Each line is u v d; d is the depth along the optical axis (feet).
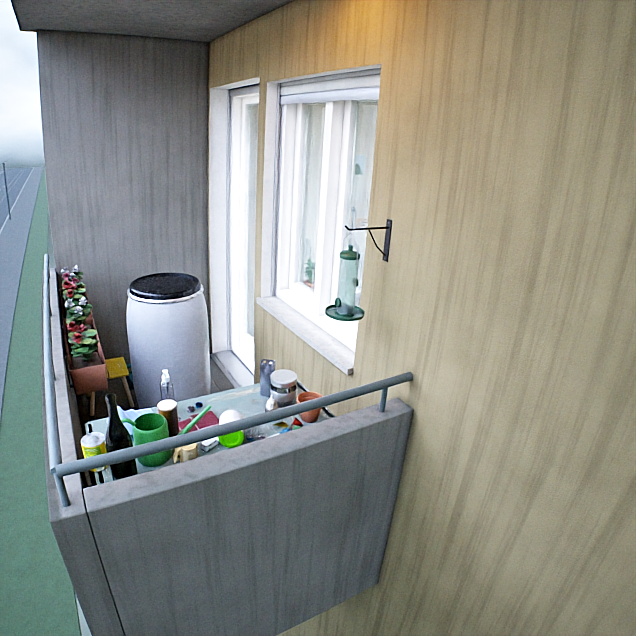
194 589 4.632
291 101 7.363
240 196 11.184
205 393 9.234
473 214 4.278
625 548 3.284
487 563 4.697
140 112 9.493
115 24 7.757
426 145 4.649
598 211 3.195
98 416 9.446
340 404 7.000
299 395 5.482
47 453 4.212
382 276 5.655
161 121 9.813
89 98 8.815
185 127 10.153
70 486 3.839
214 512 4.368
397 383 5.307
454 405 4.885
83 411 9.557
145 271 10.910
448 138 4.373
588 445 3.526
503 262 4.066
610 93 2.925
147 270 10.928
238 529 4.639
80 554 3.694
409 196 5.010
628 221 3.004
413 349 5.352
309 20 6.105
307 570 5.609
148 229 10.582
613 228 3.114
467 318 4.555
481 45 3.800
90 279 10.243
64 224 9.493
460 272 4.545
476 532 4.803
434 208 4.713
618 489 3.312
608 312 3.251
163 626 4.597
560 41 3.157
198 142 10.450
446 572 5.327
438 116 4.429
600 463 3.440
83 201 9.544
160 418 4.664
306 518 5.173
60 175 9.080
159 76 9.403
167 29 8.320
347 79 5.975
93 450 4.218
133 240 10.480
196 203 10.987
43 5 6.295
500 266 4.103
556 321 3.672
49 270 9.215
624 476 3.260
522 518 4.219
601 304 3.294
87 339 6.457
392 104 4.977
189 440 4.038
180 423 5.197
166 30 8.405
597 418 3.433
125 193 9.986
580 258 3.394
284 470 4.672
